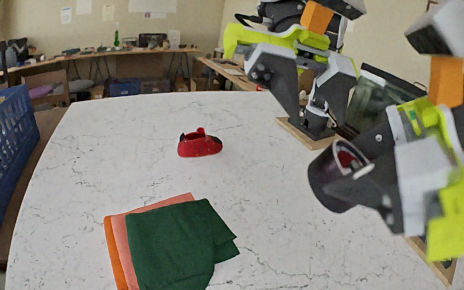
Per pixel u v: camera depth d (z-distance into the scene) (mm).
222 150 514
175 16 3018
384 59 1125
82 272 185
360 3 147
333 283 242
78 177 331
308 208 385
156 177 389
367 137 156
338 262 277
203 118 653
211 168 447
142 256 217
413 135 114
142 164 413
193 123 612
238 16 196
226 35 176
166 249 241
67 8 1934
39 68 2171
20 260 142
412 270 243
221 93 902
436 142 69
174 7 2904
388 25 1007
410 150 81
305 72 1411
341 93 192
